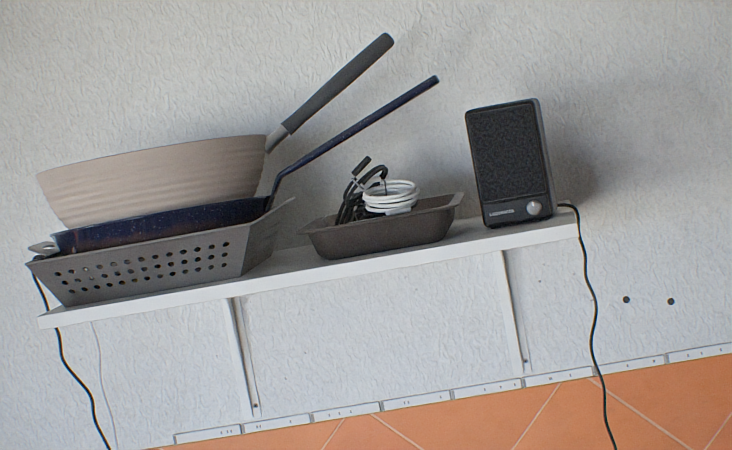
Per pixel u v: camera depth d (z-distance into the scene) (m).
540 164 2.135
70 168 2.148
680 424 2.435
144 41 2.467
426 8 2.426
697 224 2.418
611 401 2.441
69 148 2.490
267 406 2.496
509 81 2.425
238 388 2.495
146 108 2.475
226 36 2.455
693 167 2.412
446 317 2.462
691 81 2.401
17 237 2.509
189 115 2.470
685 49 2.398
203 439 2.500
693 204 2.416
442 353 2.467
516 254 2.445
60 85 2.483
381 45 2.274
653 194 2.420
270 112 2.459
